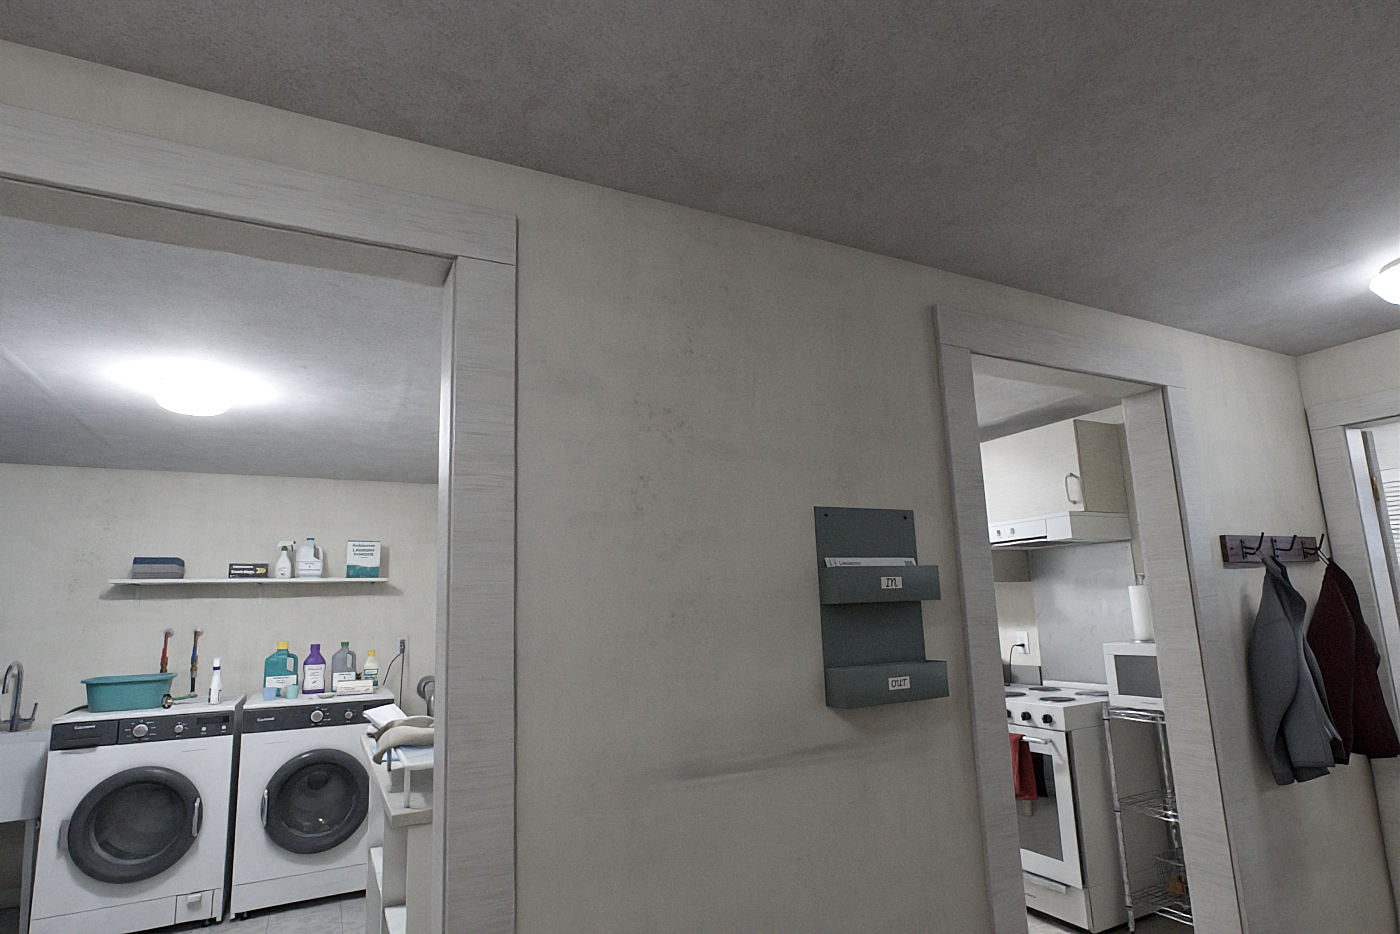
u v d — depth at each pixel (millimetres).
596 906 1287
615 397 1472
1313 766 2148
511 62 1184
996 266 1971
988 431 3910
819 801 1529
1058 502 3364
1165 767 3137
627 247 1544
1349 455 2671
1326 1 1118
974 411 1919
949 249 1867
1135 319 2372
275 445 3677
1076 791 2955
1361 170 1577
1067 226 1769
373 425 3363
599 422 1447
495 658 1264
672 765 1396
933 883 1627
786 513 1613
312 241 1276
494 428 1331
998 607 4028
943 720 1719
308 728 3576
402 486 4775
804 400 1689
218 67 1173
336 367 2578
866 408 1772
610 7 1083
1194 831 2217
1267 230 1824
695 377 1566
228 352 2400
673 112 1318
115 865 3141
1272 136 1446
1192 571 2263
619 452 1456
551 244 1465
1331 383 2729
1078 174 1552
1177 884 2846
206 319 2135
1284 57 1233
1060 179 1569
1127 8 1117
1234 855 2123
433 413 3202
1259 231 1827
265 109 1260
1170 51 1209
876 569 1612
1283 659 2224
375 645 4542
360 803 3582
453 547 1263
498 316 1370
